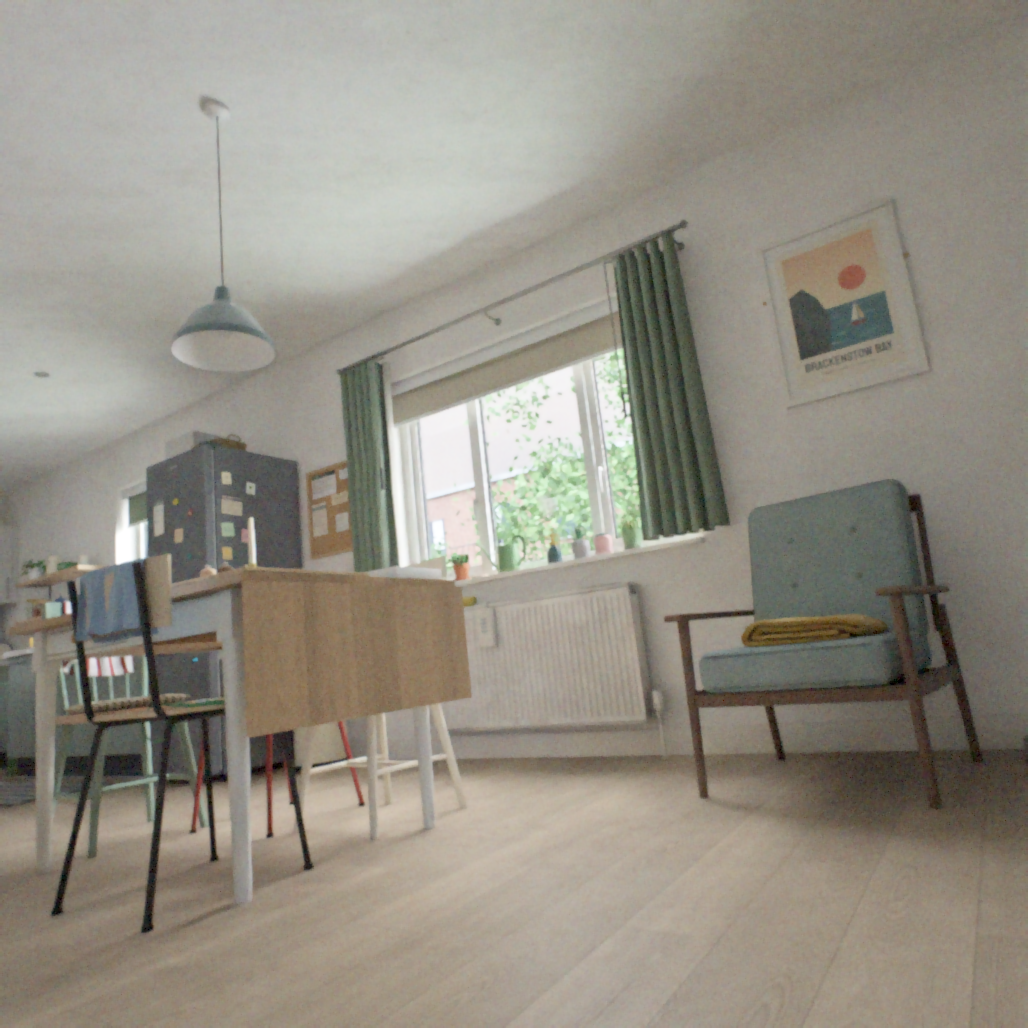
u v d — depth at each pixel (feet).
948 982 3.166
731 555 9.959
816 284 9.643
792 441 9.655
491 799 8.350
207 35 7.754
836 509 8.431
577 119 9.580
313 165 9.901
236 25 7.673
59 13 7.325
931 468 8.718
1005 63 8.704
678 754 10.048
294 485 14.917
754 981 3.365
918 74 9.233
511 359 12.701
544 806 7.661
